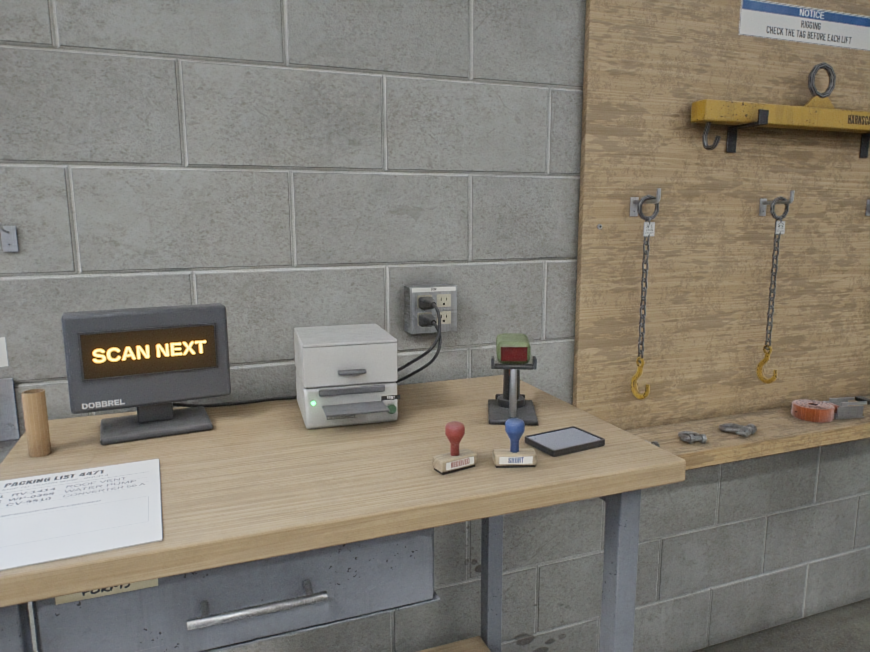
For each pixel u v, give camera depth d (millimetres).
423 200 1436
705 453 1519
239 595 822
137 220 1237
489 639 1552
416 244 1446
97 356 1065
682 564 1895
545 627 1749
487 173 1484
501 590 1542
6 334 1189
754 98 1694
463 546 1615
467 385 1442
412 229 1437
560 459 999
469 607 1650
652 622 1888
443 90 1411
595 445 1045
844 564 2163
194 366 1137
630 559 1038
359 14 1323
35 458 1011
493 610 1543
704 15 1598
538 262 1567
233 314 1328
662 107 1596
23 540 749
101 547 732
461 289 1503
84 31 1159
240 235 1309
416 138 1406
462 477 931
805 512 2052
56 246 1196
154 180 1236
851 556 2169
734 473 1913
